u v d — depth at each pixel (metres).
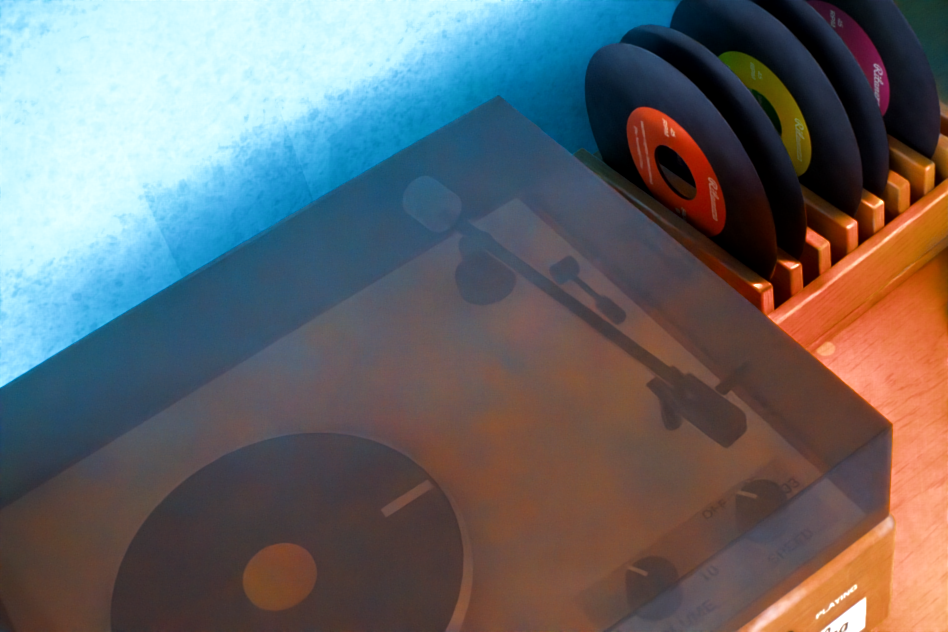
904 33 0.846
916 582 0.765
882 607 0.724
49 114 0.797
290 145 0.903
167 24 0.807
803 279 0.887
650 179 0.914
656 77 0.834
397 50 0.907
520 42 0.958
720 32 0.886
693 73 0.845
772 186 0.841
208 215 0.898
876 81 0.897
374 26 0.887
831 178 0.872
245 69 0.853
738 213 0.843
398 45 0.905
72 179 0.829
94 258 0.868
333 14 0.866
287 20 0.850
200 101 0.848
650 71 0.836
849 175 0.853
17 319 0.860
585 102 1.021
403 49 0.909
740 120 0.830
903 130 0.903
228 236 0.915
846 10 0.882
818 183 0.888
